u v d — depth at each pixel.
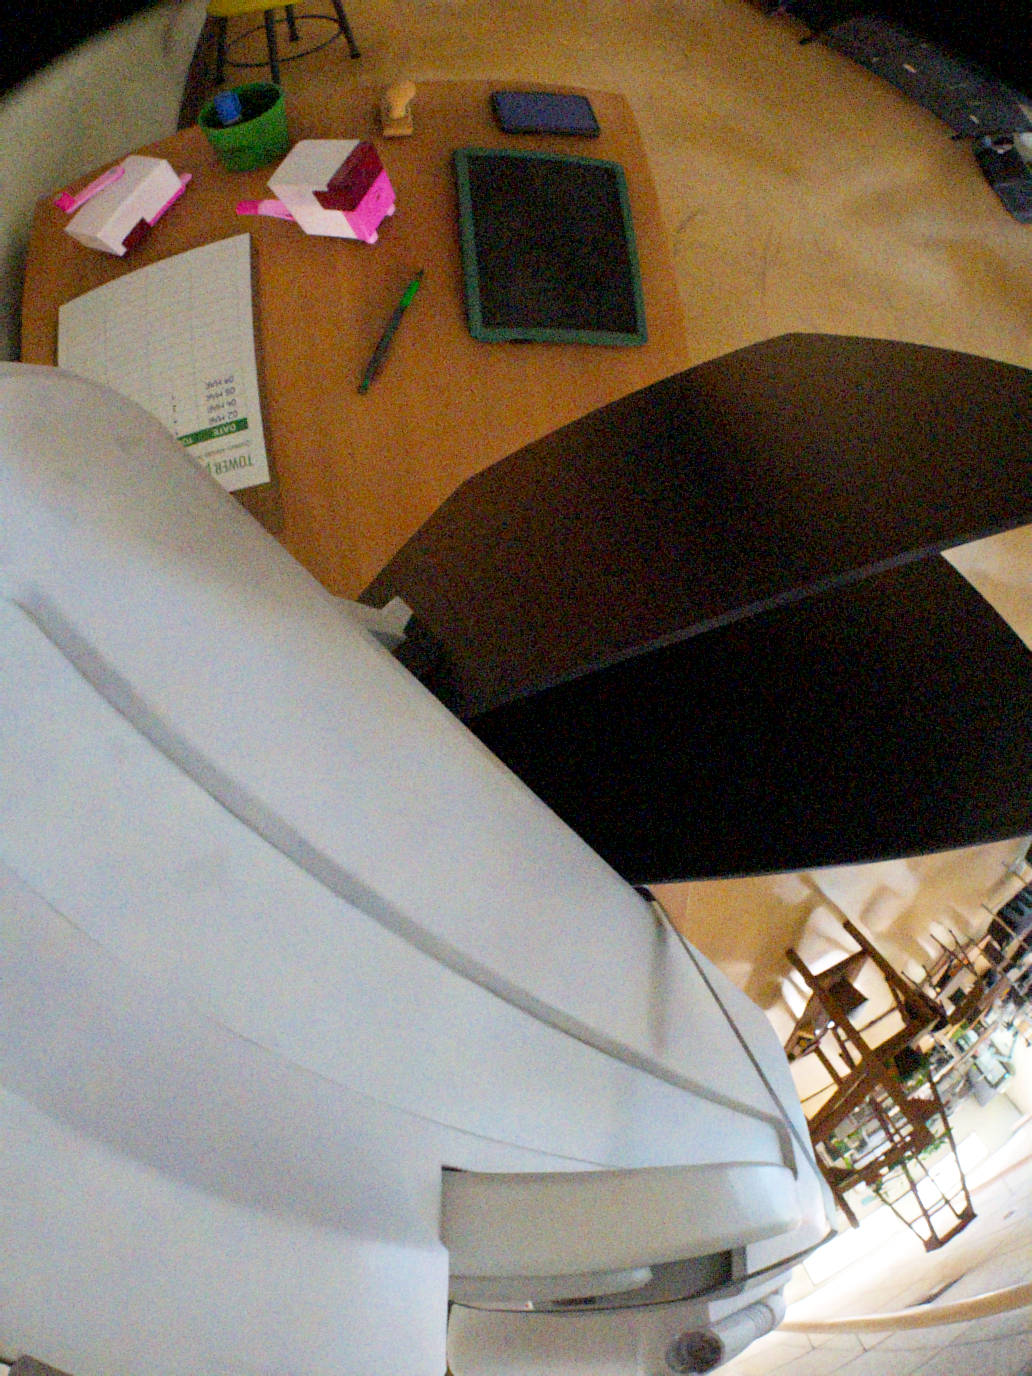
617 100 0.237
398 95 0.180
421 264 0.337
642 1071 0.056
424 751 0.057
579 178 0.297
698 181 0.775
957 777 0.096
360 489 0.432
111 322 0.276
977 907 3.359
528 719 0.166
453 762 0.061
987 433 0.055
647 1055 0.055
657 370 0.430
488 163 0.276
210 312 0.308
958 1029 5.344
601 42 0.409
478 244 0.327
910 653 0.130
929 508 0.053
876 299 1.001
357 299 0.343
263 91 0.133
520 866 0.059
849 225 0.846
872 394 0.092
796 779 0.115
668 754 0.136
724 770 0.125
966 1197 1.689
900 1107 1.465
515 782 0.073
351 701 0.050
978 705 0.107
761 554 0.069
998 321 1.033
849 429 0.084
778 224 0.858
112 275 0.248
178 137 0.166
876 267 0.934
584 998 0.052
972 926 3.572
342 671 0.052
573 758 0.147
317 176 0.203
